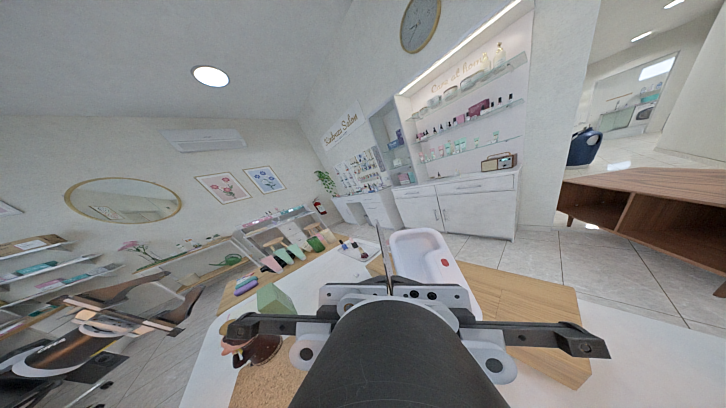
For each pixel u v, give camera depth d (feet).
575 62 2.568
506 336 0.215
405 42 3.778
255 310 1.628
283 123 8.787
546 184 3.739
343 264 2.054
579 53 2.500
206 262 7.221
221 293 6.248
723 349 0.601
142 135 5.758
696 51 9.646
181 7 3.208
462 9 2.971
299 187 9.703
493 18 2.464
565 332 0.207
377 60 4.459
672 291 2.278
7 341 3.305
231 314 1.678
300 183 9.721
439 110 4.197
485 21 2.482
